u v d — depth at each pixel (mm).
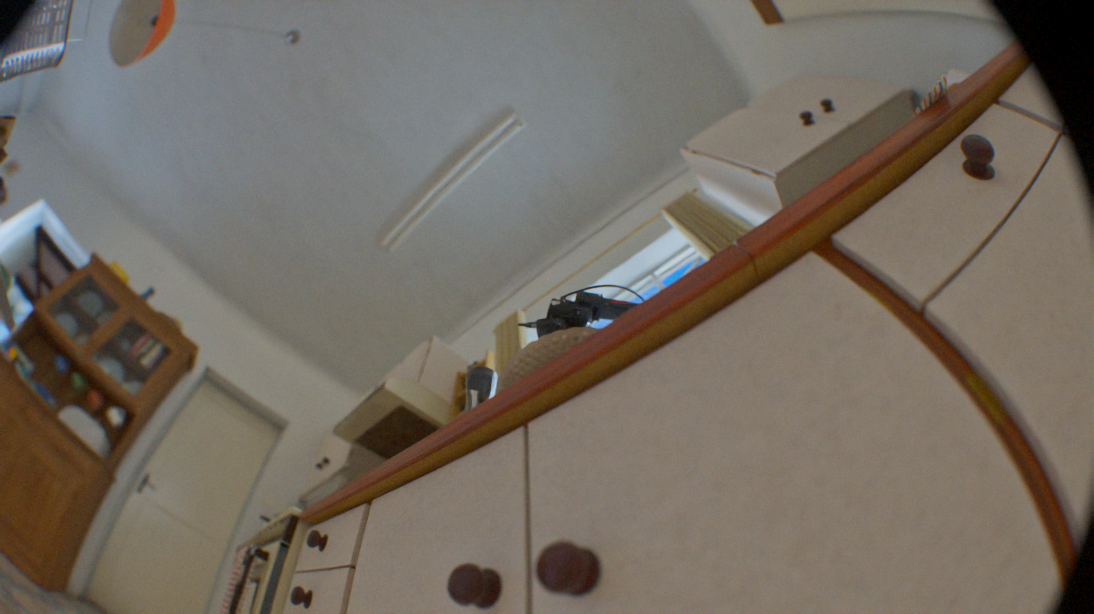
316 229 2089
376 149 1760
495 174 1899
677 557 224
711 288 348
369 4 1129
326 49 1286
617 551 264
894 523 115
